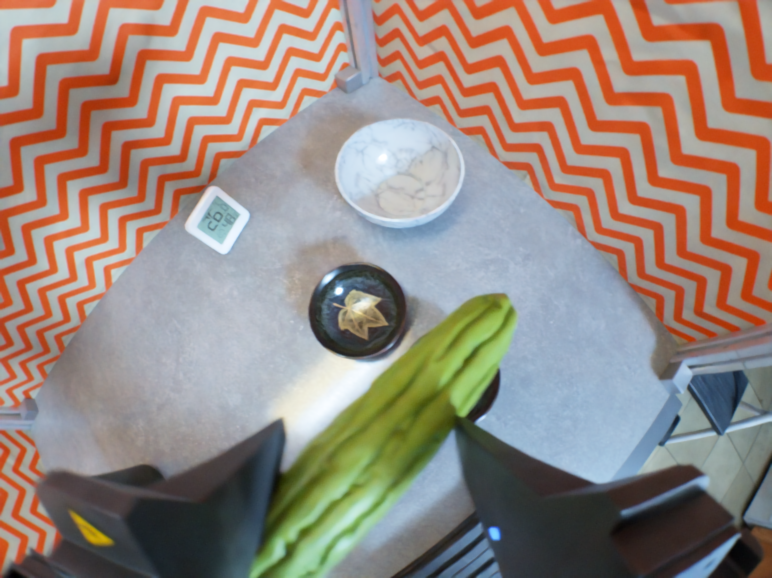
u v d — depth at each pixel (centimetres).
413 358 12.3
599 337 33.8
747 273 18.9
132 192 32.2
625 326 33.9
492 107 33.4
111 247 34.6
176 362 35.4
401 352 34.6
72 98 18.4
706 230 21.0
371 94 43.7
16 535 18.3
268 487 9.2
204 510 5.8
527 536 6.5
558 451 31.1
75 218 27.3
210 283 37.6
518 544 6.8
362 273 34.1
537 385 33.0
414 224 32.4
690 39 11.8
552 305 35.0
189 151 34.9
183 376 34.9
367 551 29.4
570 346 33.8
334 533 8.6
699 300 26.2
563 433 31.5
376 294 34.7
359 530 9.1
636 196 26.1
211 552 5.7
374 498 9.3
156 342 36.1
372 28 35.9
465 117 38.3
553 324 34.5
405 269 36.8
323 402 33.7
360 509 9.0
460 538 26.9
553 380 33.0
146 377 35.0
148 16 18.5
